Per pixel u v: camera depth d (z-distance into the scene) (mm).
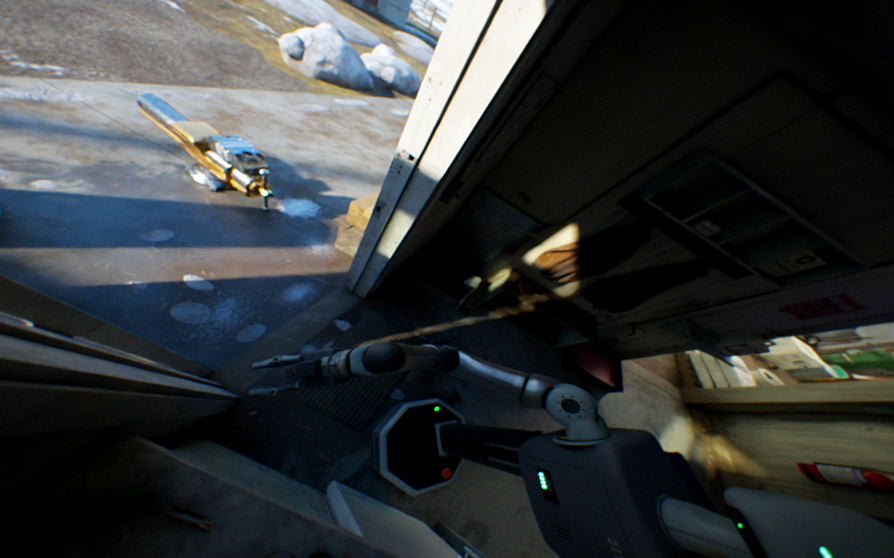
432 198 992
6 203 1326
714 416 2736
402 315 1955
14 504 442
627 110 1212
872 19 665
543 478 532
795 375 4974
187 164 1966
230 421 1179
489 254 2212
